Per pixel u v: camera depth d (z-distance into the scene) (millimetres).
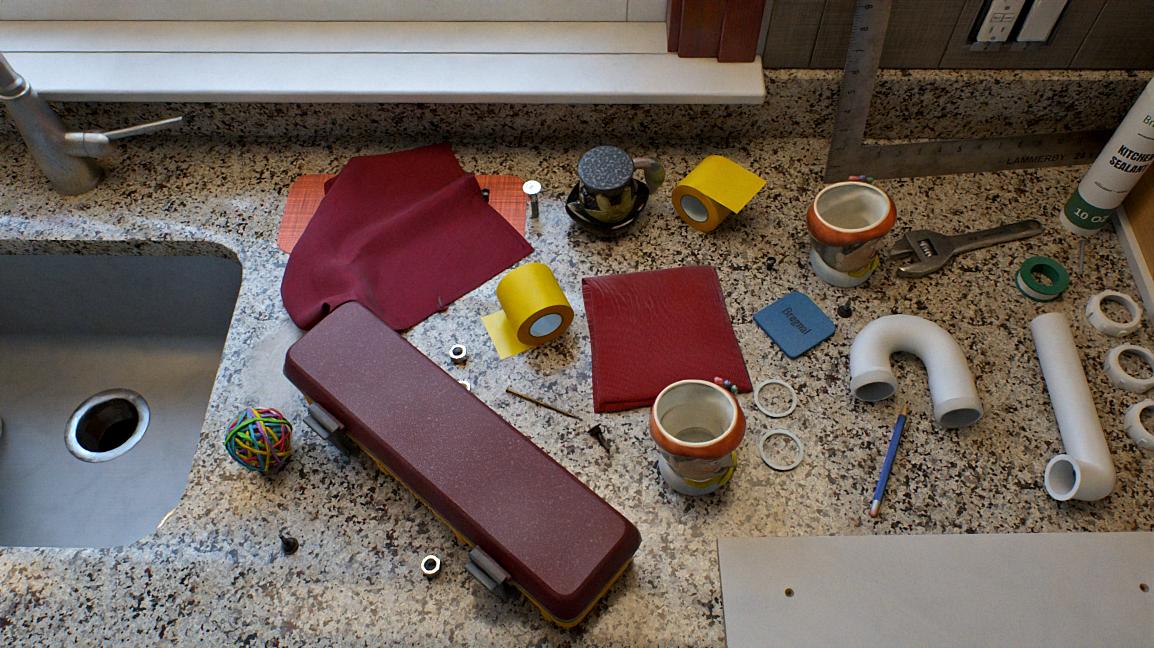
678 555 850
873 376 904
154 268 1117
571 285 1022
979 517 868
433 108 1108
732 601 820
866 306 1003
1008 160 1100
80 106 1115
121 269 1120
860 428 921
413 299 1011
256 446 854
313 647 808
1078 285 1015
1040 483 886
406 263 1038
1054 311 997
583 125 1129
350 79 1034
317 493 888
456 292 1017
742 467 899
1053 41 1022
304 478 897
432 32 1078
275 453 864
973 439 913
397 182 1098
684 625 815
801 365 962
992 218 1069
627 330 980
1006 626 806
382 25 1085
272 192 1103
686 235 1060
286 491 889
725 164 1029
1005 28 999
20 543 1111
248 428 857
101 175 1116
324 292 986
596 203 1007
